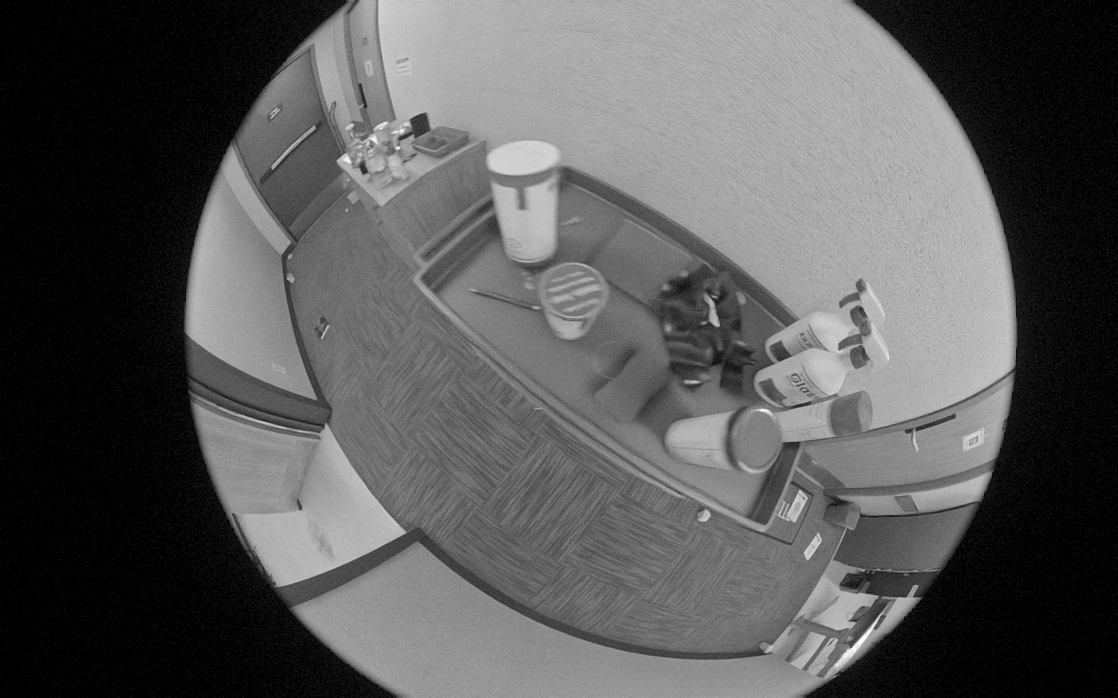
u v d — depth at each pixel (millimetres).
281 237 994
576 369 412
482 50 354
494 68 409
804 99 192
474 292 436
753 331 498
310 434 750
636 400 377
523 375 351
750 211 438
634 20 211
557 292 340
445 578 626
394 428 1014
